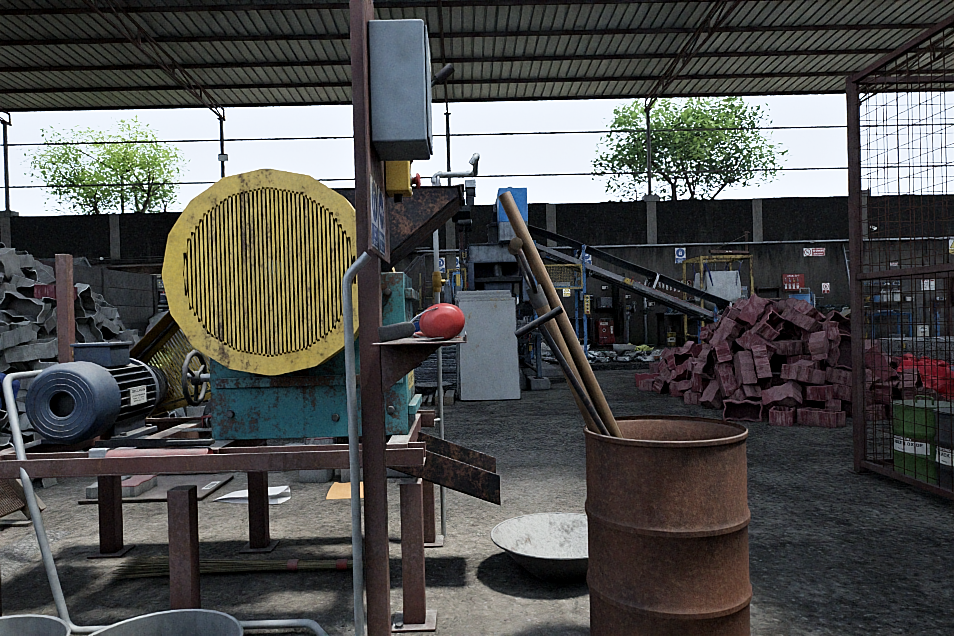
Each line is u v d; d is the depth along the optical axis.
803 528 2.544
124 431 2.076
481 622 1.828
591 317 17.707
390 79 1.382
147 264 17.170
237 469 1.778
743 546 1.445
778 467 3.548
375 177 1.461
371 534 1.521
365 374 1.517
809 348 5.319
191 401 2.101
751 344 5.694
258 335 1.861
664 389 7.063
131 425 2.120
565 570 2.007
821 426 4.763
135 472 1.774
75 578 2.232
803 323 5.548
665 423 1.738
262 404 1.997
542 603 1.939
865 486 3.122
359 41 1.510
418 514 1.807
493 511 2.879
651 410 5.785
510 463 3.822
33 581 2.216
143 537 2.650
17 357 4.174
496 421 5.400
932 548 2.297
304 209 1.879
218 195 1.855
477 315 7.090
